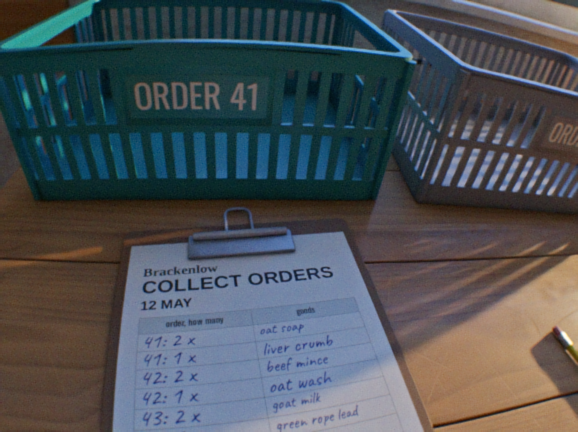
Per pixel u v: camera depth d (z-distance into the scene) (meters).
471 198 0.422
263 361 0.254
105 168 0.407
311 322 0.284
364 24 0.415
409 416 0.230
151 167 0.352
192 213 0.371
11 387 0.210
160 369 0.239
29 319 0.253
